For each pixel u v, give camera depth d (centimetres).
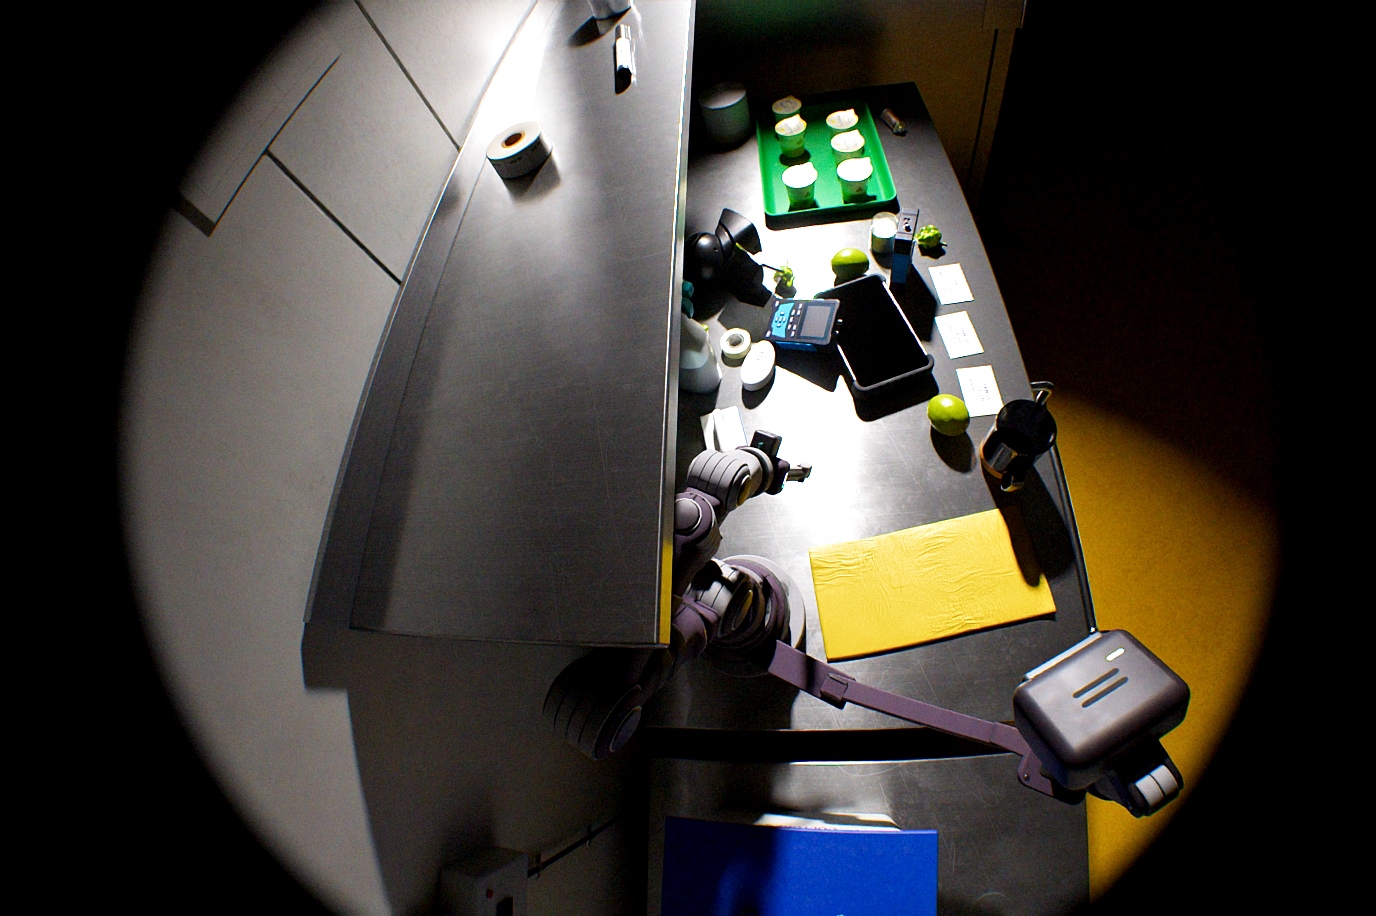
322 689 30.0
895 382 79.3
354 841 29.3
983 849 55.9
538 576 30.3
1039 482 70.6
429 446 36.7
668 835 51.1
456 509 33.8
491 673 49.0
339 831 28.4
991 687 61.6
